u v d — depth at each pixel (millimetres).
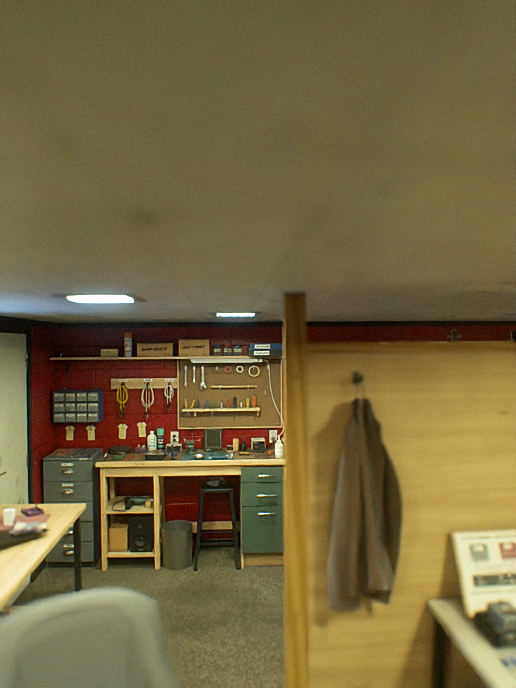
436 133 511
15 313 3258
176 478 4707
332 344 2099
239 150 558
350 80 405
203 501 4550
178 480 4708
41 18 319
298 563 2084
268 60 375
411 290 2028
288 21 328
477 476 2135
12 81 399
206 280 1682
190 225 906
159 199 742
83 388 4668
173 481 4705
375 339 4817
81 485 4242
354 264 1362
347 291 2061
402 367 2121
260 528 4258
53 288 1870
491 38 345
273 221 883
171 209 798
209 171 623
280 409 4736
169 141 527
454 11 316
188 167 608
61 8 310
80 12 315
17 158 567
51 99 430
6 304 2556
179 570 4218
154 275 1552
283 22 329
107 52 361
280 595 3778
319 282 1761
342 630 2099
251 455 4417
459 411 2133
